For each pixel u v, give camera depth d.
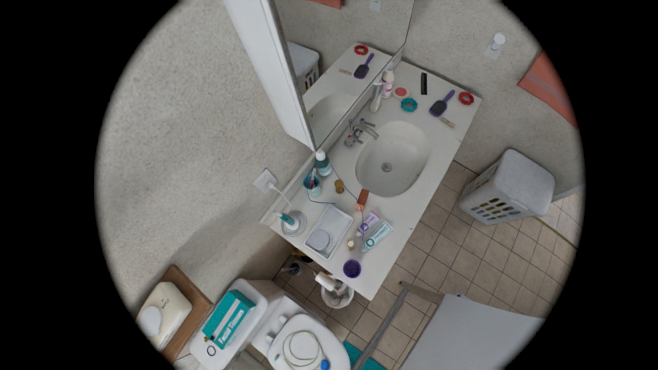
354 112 1.076
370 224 0.905
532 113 1.046
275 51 0.353
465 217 1.744
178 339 0.470
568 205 1.716
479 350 0.453
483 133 1.389
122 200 0.337
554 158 1.154
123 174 0.319
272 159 0.717
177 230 0.505
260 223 0.899
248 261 1.003
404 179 1.139
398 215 0.938
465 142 1.563
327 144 1.001
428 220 1.752
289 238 0.926
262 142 0.623
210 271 0.745
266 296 0.969
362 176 1.152
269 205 0.882
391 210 0.947
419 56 1.213
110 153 0.280
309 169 0.979
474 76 1.106
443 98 1.139
